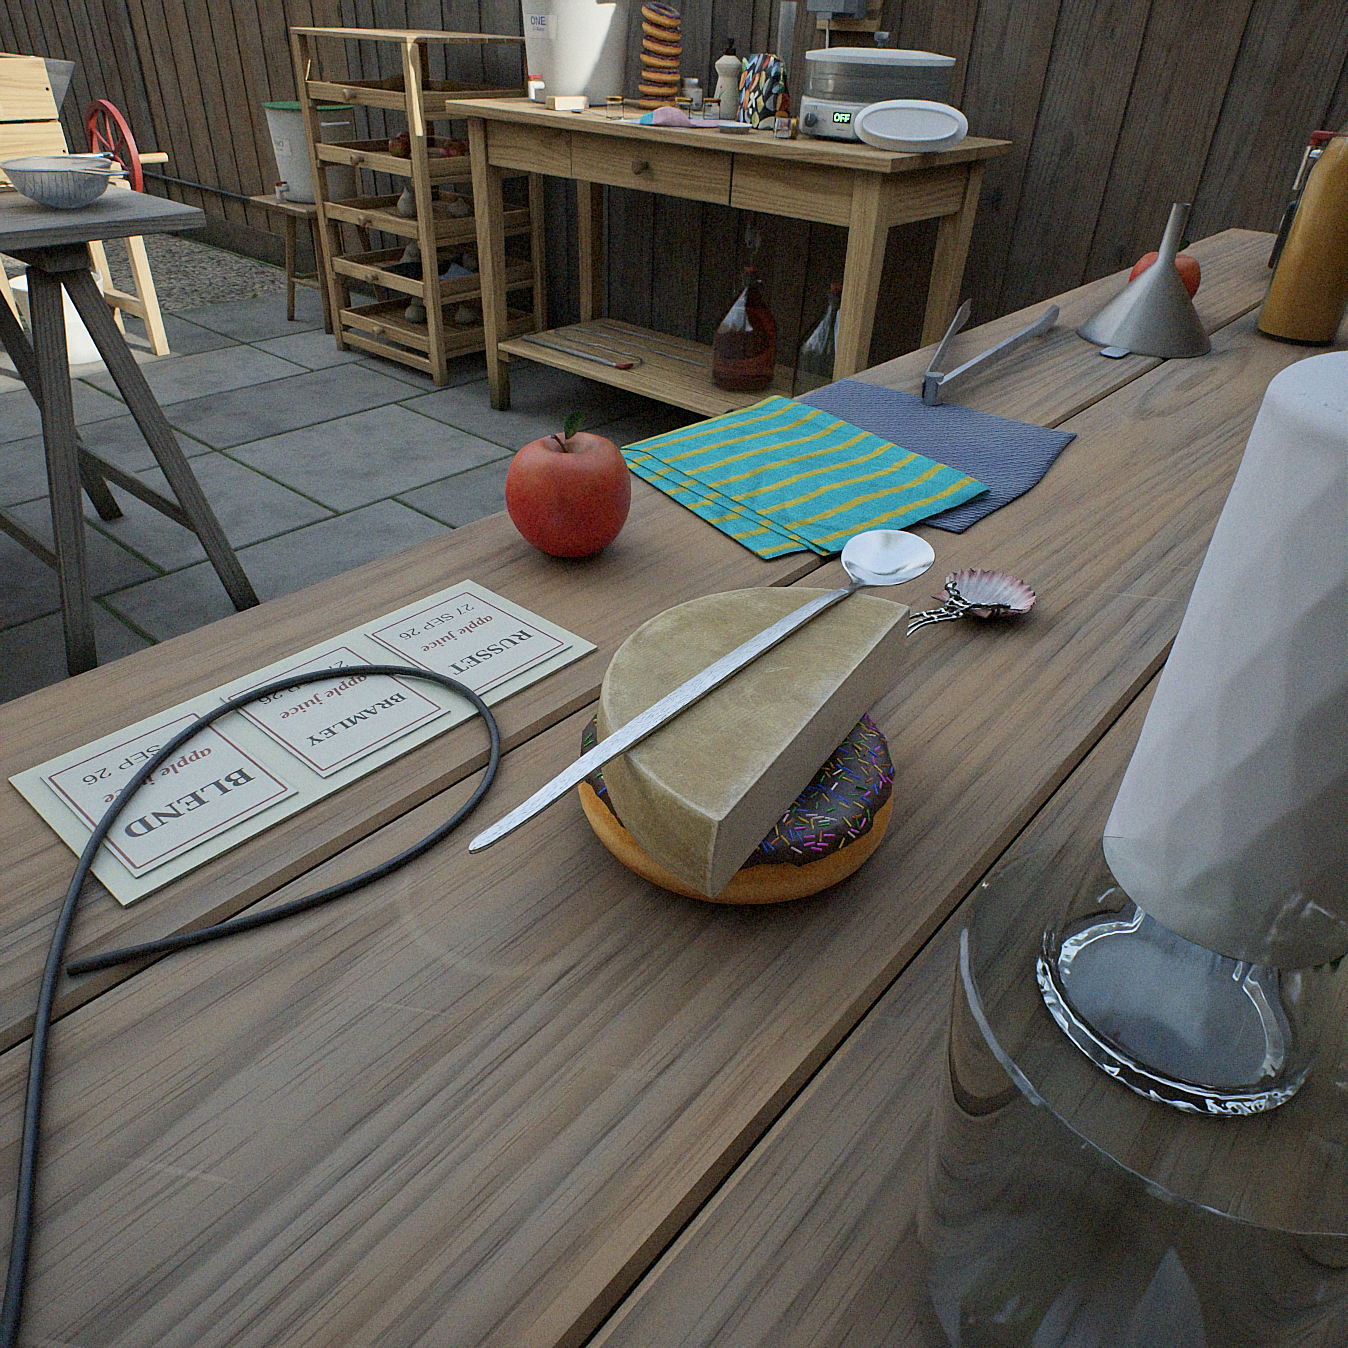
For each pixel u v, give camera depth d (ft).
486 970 0.926
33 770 1.129
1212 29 6.801
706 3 9.145
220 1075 0.827
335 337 12.455
